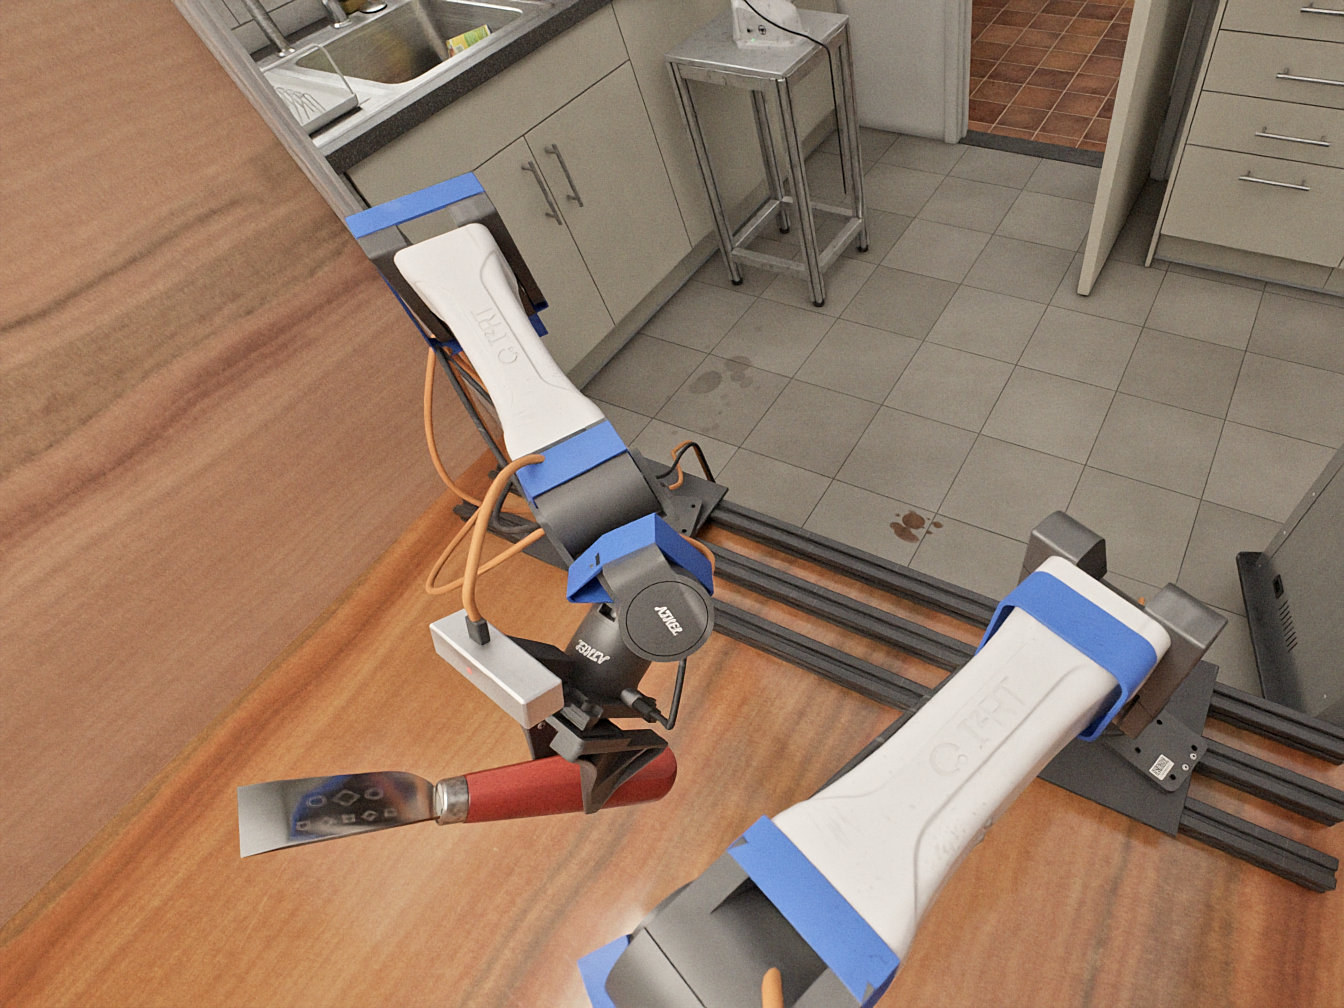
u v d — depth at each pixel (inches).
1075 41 136.90
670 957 8.55
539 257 75.39
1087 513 75.03
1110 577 70.55
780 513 77.42
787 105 74.57
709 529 36.71
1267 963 24.76
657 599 16.34
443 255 18.68
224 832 29.47
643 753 20.82
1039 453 80.00
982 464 79.57
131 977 26.65
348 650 33.97
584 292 82.51
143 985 26.47
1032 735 10.36
